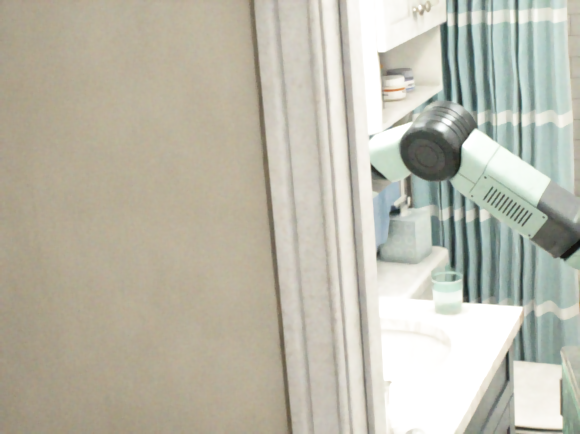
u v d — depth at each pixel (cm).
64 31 129.5
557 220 161.7
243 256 128.5
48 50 131.2
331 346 126.4
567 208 163.0
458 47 319.3
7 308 145.5
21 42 132.4
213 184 127.3
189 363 136.1
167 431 140.6
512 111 319.5
